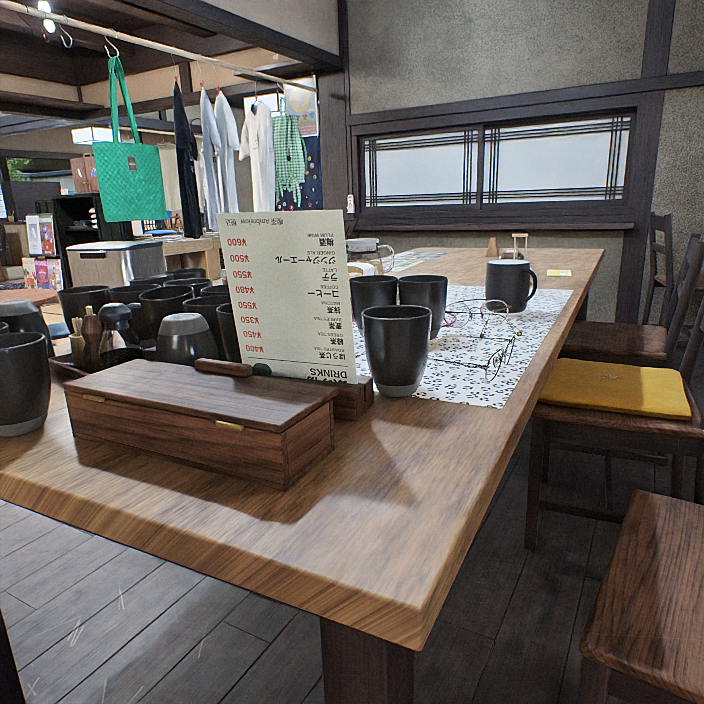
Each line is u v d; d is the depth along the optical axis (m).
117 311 0.686
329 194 4.114
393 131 3.736
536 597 1.203
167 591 1.265
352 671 0.405
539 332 0.904
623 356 1.725
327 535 0.379
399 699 0.422
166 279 0.994
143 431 0.501
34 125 5.643
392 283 0.866
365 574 0.338
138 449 0.512
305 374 0.609
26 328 0.786
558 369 1.447
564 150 3.314
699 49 2.807
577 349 1.778
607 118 3.158
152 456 0.505
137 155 2.606
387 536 0.375
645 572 0.713
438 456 0.488
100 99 5.101
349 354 0.575
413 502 0.416
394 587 0.326
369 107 3.780
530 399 0.630
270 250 0.562
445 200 3.732
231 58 4.263
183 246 5.973
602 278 3.324
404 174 3.829
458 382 0.676
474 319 1.016
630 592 0.678
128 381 0.541
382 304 0.867
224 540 0.377
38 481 0.469
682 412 1.160
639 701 0.595
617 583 0.695
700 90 2.849
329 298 0.557
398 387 0.621
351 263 1.376
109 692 1.006
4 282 6.955
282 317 0.590
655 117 2.973
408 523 0.389
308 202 7.644
